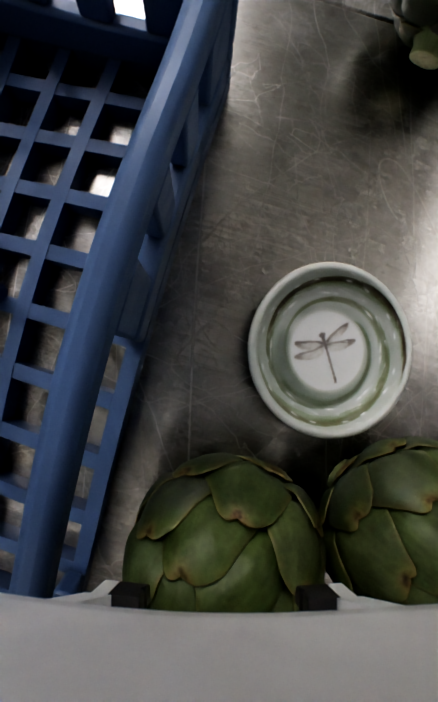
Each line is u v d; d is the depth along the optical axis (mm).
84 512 188
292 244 209
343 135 210
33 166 199
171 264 204
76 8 167
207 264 207
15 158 189
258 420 207
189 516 130
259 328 185
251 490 136
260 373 185
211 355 207
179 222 187
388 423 209
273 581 113
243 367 207
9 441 204
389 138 211
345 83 211
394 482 138
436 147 212
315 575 124
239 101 209
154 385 206
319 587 96
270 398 184
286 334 199
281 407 187
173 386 206
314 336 200
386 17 212
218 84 169
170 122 109
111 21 166
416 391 210
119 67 192
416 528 122
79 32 175
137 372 194
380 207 210
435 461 141
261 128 209
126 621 53
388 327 194
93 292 106
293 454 207
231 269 208
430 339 210
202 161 198
